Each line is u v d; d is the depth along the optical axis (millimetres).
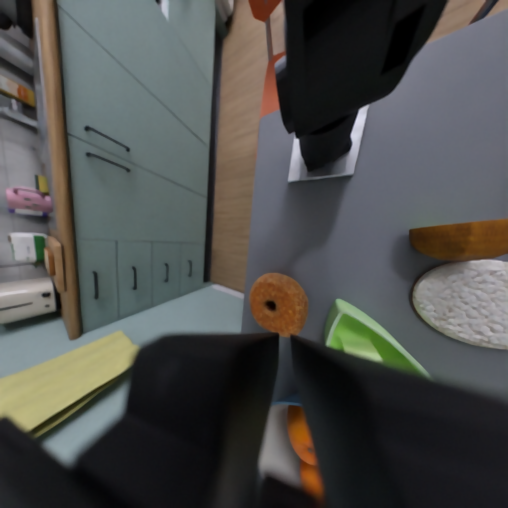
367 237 161
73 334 541
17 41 572
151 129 699
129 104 611
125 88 592
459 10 520
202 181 1041
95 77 515
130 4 572
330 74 70
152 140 709
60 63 456
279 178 212
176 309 832
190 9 792
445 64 124
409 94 137
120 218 636
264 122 219
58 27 436
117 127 586
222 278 1269
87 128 498
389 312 155
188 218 972
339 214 174
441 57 125
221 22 1014
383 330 142
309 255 196
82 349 433
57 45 431
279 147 209
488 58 113
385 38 59
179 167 861
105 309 631
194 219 1021
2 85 575
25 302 552
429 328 140
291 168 193
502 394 120
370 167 156
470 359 127
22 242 624
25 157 667
